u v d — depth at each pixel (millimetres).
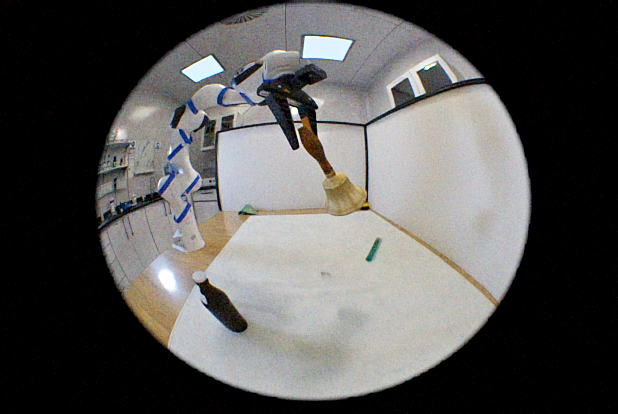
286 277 433
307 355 141
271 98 183
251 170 1154
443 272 323
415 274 371
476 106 124
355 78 1693
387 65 1062
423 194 598
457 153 339
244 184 1175
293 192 1231
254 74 219
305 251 603
